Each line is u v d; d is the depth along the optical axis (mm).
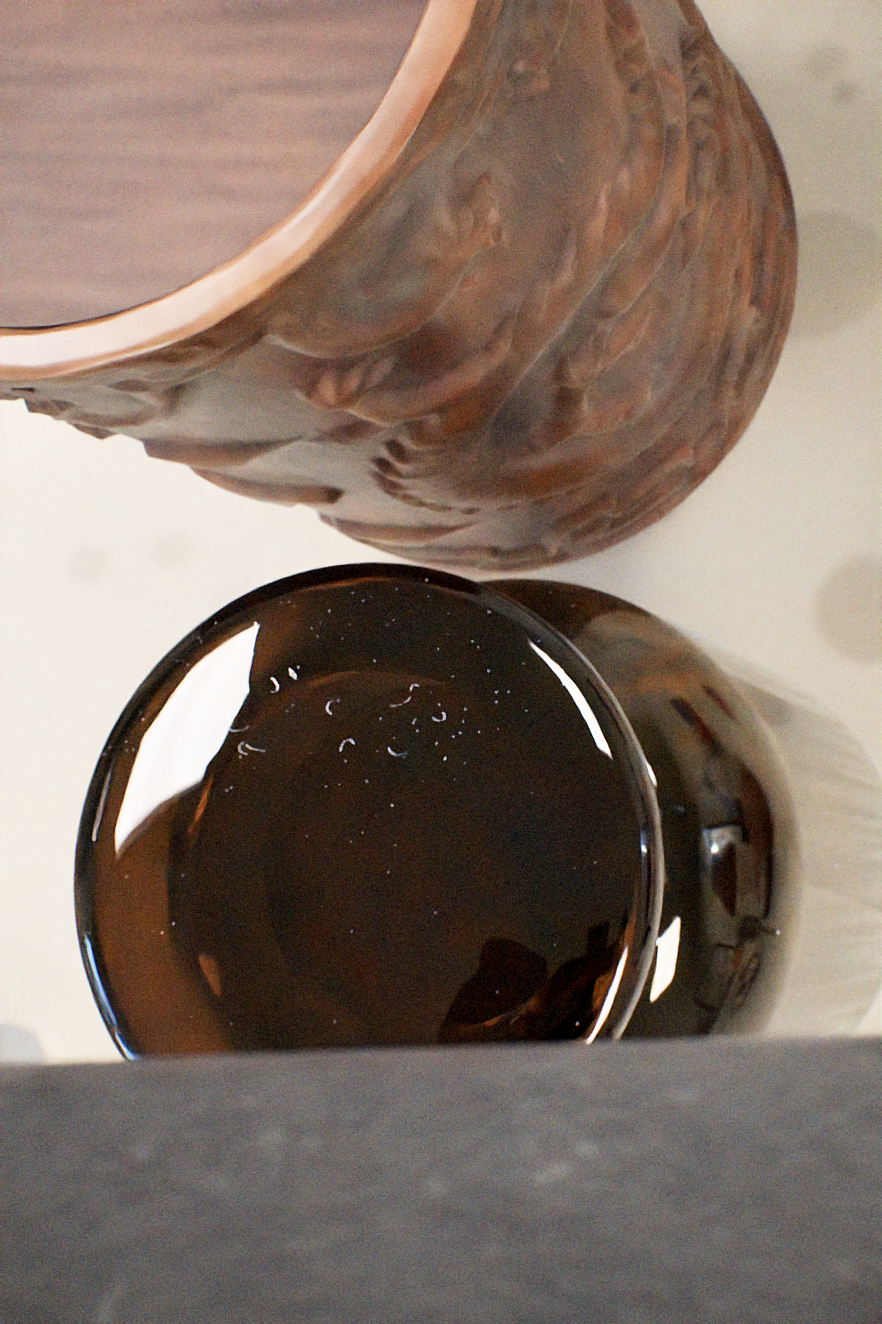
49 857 374
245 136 212
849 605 333
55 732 376
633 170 257
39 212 219
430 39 204
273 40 212
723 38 348
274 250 207
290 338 219
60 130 219
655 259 271
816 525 336
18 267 219
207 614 369
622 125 252
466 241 225
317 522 363
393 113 204
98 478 378
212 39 214
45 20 221
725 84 296
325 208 206
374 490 287
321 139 209
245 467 261
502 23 211
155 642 371
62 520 380
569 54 232
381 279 220
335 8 210
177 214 214
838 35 342
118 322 212
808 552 336
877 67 339
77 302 216
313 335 221
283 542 365
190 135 214
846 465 335
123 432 257
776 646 336
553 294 252
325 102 209
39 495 382
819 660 333
